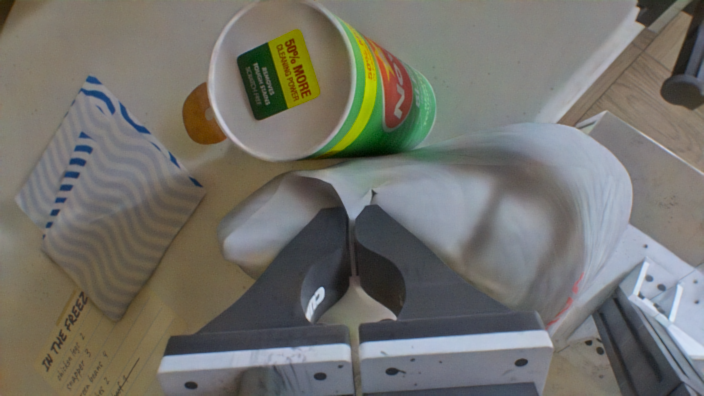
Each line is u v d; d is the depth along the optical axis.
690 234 0.711
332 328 0.116
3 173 0.503
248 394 0.104
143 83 0.437
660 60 1.108
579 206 0.283
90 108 0.455
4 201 0.506
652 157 0.716
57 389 0.507
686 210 0.709
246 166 0.411
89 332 0.486
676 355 0.525
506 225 0.219
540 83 0.333
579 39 0.323
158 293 0.454
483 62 0.343
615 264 0.737
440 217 0.194
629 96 1.134
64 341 0.498
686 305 0.712
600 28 0.318
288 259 0.153
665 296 0.709
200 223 0.432
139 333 0.465
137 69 0.437
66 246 0.479
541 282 0.252
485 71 0.343
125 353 0.473
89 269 0.471
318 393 0.115
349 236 0.177
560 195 0.264
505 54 0.338
